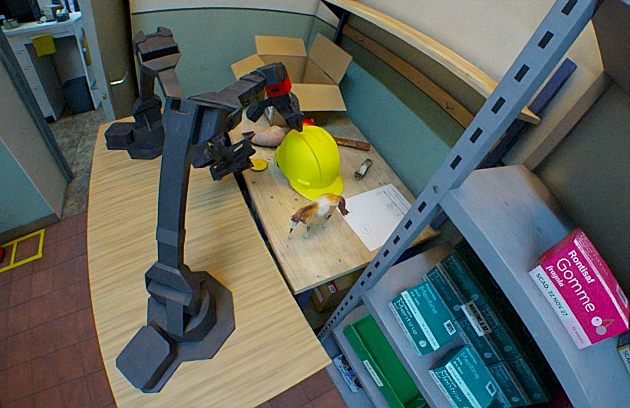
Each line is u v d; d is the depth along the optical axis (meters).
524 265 0.336
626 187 0.426
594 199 0.504
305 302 0.799
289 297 0.576
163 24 0.726
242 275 0.559
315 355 0.524
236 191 0.679
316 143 0.729
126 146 0.587
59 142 1.237
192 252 0.535
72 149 1.284
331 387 1.301
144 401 0.325
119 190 0.519
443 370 0.540
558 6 0.152
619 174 0.432
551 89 0.474
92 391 0.720
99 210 0.464
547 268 0.303
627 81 0.272
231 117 0.314
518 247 0.355
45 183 0.842
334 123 1.125
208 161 0.511
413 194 1.031
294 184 0.791
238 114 0.330
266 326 0.519
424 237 0.909
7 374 0.455
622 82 0.301
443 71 0.732
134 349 0.333
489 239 0.335
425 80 0.780
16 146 0.549
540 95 0.503
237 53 1.125
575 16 0.145
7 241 0.713
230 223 0.618
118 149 0.574
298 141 0.724
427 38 0.647
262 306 0.539
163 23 0.722
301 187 0.793
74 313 0.852
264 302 0.546
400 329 0.630
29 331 0.632
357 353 0.900
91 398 0.698
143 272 0.456
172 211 0.299
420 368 0.588
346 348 0.922
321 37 0.954
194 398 0.376
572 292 0.281
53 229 0.964
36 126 0.706
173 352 0.384
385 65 0.914
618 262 0.482
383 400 0.854
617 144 0.414
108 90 0.576
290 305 0.567
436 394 0.561
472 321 0.634
